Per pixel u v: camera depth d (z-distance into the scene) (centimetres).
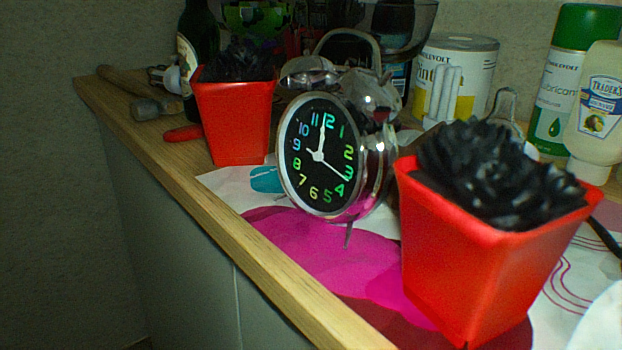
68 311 101.2
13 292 91.0
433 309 24.9
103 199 96.7
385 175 30.0
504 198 18.9
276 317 37.1
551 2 54.6
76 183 91.3
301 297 27.4
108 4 82.5
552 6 54.6
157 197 59.8
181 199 42.1
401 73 62.0
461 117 55.3
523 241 18.4
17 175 83.1
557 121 47.2
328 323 25.5
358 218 32.4
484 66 52.6
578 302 27.5
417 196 22.5
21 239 88.1
